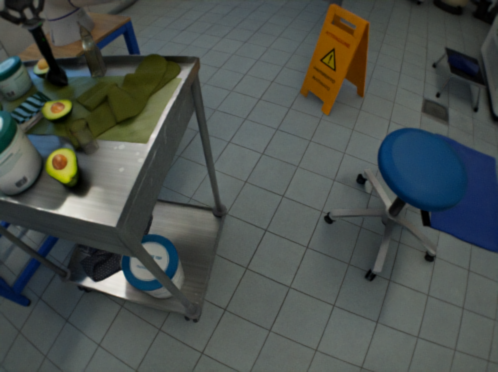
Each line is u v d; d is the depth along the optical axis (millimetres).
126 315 1187
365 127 1747
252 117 1787
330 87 1691
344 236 1378
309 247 1352
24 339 1093
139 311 1198
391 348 1101
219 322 1181
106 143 561
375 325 1157
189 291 1114
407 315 1170
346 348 1113
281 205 1468
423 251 1325
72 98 641
